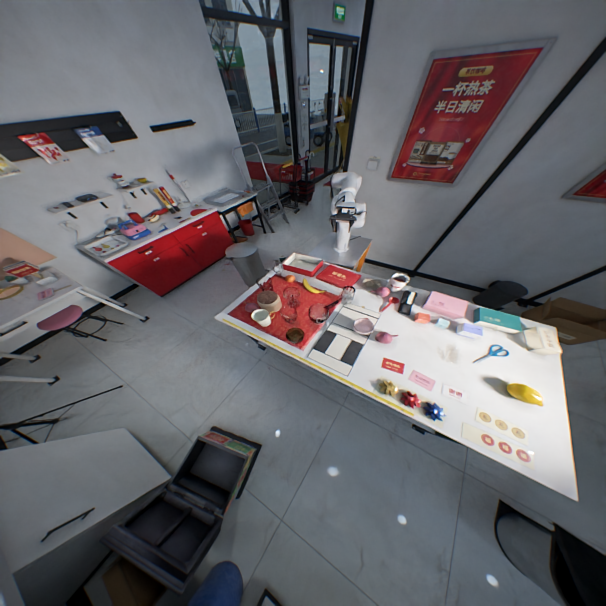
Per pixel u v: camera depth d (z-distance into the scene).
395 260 2.217
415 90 1.098
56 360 1.777
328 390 1.475
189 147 2.075
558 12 0.763
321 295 1.099
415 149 1.308
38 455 0.852
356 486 1.119
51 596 0.743
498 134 1.091
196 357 1.719
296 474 1.167
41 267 1.656
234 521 1.054
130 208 1.819
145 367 1.683
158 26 1.495
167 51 1.598
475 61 0.931
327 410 1.385
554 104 0.927
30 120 1.274
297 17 2.274
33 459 0.826
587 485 1.071
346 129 2.789
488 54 0.901
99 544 0.837
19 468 0.768
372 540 0.985
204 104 1.986
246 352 1.725
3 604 0.473
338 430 1.302
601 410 1.295
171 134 1.897
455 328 0.911
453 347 0.849
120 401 1.505
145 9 1.409
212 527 0.856
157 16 1.467
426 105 1.121
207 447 1.233
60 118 1.349
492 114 1.038
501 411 0.681
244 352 1.726
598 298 1.557
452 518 1.019
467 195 1.393
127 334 1.928
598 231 1.231
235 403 1.450
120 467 1.009
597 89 0.854
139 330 1.953
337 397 1.438
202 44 1.744
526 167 1.146
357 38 3.196
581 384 1.406
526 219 1.350
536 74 0.891
